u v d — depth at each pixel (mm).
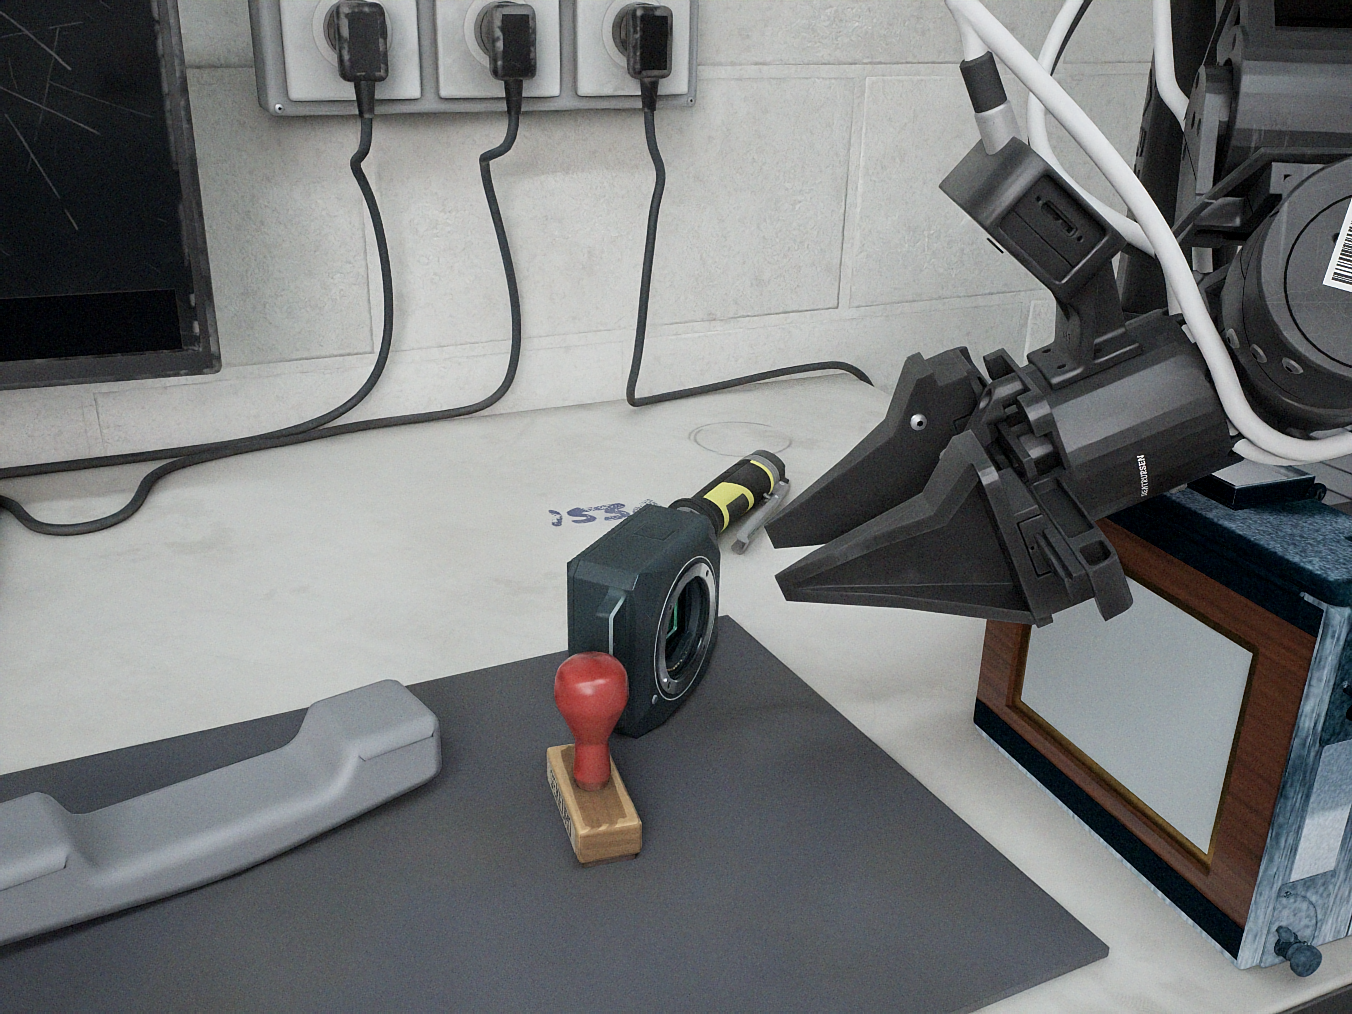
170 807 472
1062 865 495
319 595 694
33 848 424
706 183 997
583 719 472
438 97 836
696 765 544
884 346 1125
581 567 539
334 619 669
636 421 976
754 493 801
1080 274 376
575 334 1000
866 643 657
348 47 762
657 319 1023
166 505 805
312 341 913
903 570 415
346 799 487
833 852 492
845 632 668
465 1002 416
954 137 1076
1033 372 412
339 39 761
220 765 537
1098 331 406
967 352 496
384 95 813
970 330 1159
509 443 925
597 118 941
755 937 448
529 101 862
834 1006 418
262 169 857
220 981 423
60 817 442
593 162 952
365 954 436
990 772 552
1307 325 331
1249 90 392
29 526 761
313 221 883
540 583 714
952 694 612
